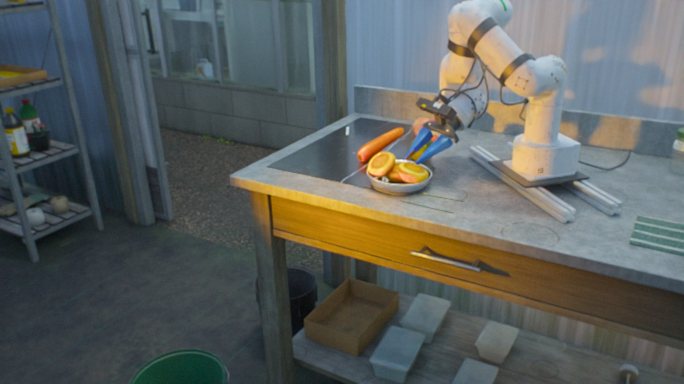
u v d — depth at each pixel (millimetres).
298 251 2956
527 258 1248
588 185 1378
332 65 2208
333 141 1801
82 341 2327
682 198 1369
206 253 2956
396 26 2082
